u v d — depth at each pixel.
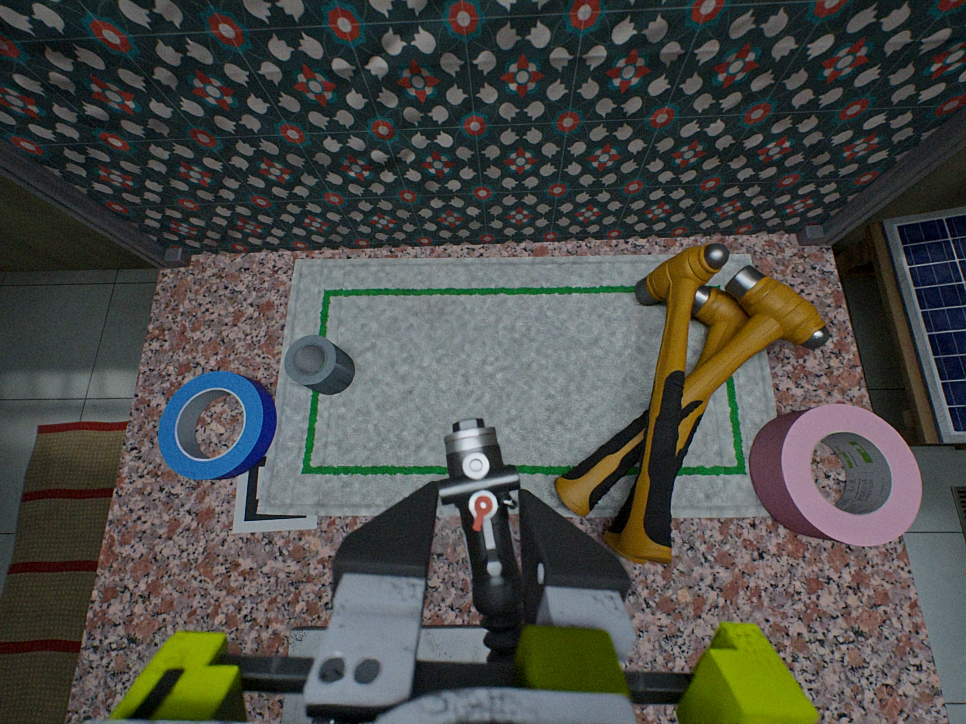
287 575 0.406
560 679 0.085
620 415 0.431
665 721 0.365
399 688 0.087
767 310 0.373
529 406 0.436
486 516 0.146
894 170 0.376
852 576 0.389
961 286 0.861
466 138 0.339
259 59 0.272
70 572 1.087
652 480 0.327
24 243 1.168
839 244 1.195
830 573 0.391
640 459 0.347
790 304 0.364
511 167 0.371
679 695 0.111
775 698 0.094
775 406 0.428
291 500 0.420
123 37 0.258
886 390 1.139
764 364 0.439
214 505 0.426
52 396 1.217
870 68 0.287
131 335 1.257
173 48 0.265
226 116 0.314
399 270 0.482
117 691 0.386
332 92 0.297
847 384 0.435
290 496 0.421
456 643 0.377
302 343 0.408
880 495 0.368
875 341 1.175
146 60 0.272
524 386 0.442
